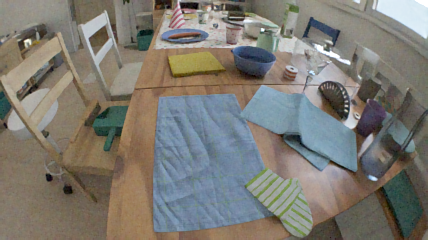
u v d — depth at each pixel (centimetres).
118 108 82.7
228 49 71.1
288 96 47.0
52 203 74.9
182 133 34.9
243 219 22.8
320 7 123.2
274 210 23.1
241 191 26.4
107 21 94.8
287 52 76.8
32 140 107.8
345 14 97.8
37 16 187.0
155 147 31.7
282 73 58.6
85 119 67.6
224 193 26.0
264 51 57.8
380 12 73.5
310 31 145.3
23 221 55.4
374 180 26.5
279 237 20.5
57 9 197.3
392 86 69.8
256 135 35.9
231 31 71.4
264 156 31.9
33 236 51.8
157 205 23.5
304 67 65.6
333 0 118.5
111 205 22.3
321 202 24.4
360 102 50.3
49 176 84.2
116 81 102.0
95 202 83.3
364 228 53.7
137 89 46.0
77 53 256.2
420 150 47.7
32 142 106.2
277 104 44.1
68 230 65.9
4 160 82.0
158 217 22.1
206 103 42.5
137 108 39.7
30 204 67.2
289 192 25.0
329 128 37.6
